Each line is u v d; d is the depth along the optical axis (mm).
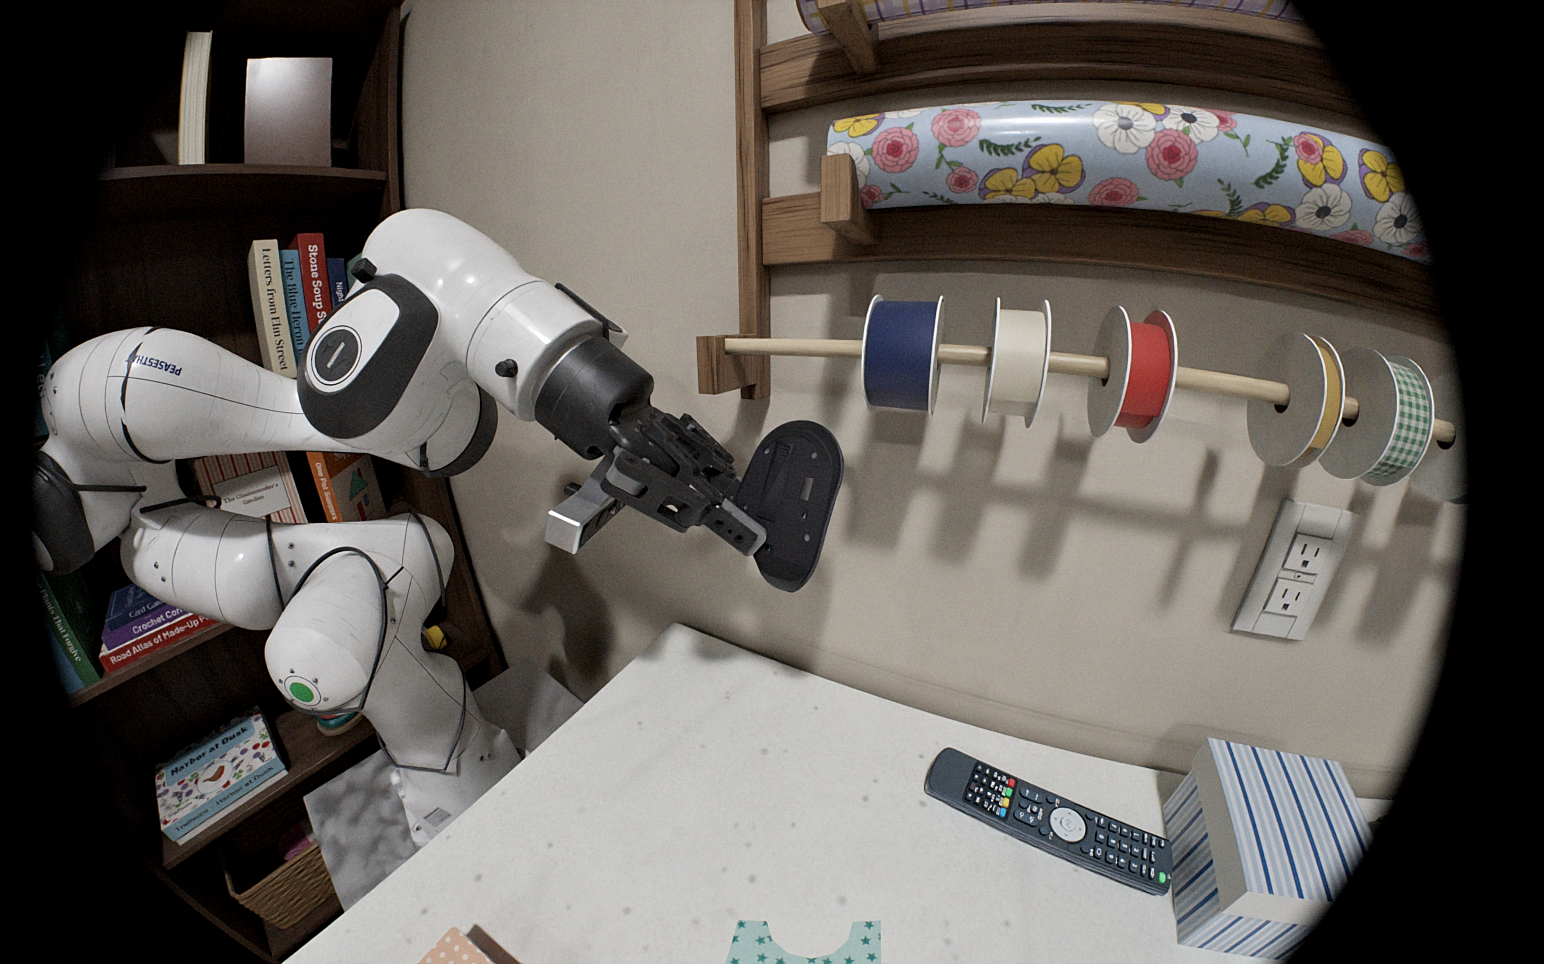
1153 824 247
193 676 515
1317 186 110
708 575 511
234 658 593
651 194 390
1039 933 198
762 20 276
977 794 292
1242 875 138
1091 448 279
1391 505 162
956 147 194
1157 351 170
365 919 191
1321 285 155
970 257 268
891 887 248
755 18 267
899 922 224
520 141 452
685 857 275
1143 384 174
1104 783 294
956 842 273
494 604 886
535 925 218
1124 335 179
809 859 273
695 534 500
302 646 237
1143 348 173
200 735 511
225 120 425
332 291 558
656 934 222
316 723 655
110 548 388
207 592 252
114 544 395
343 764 778
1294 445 146
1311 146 104
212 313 512
